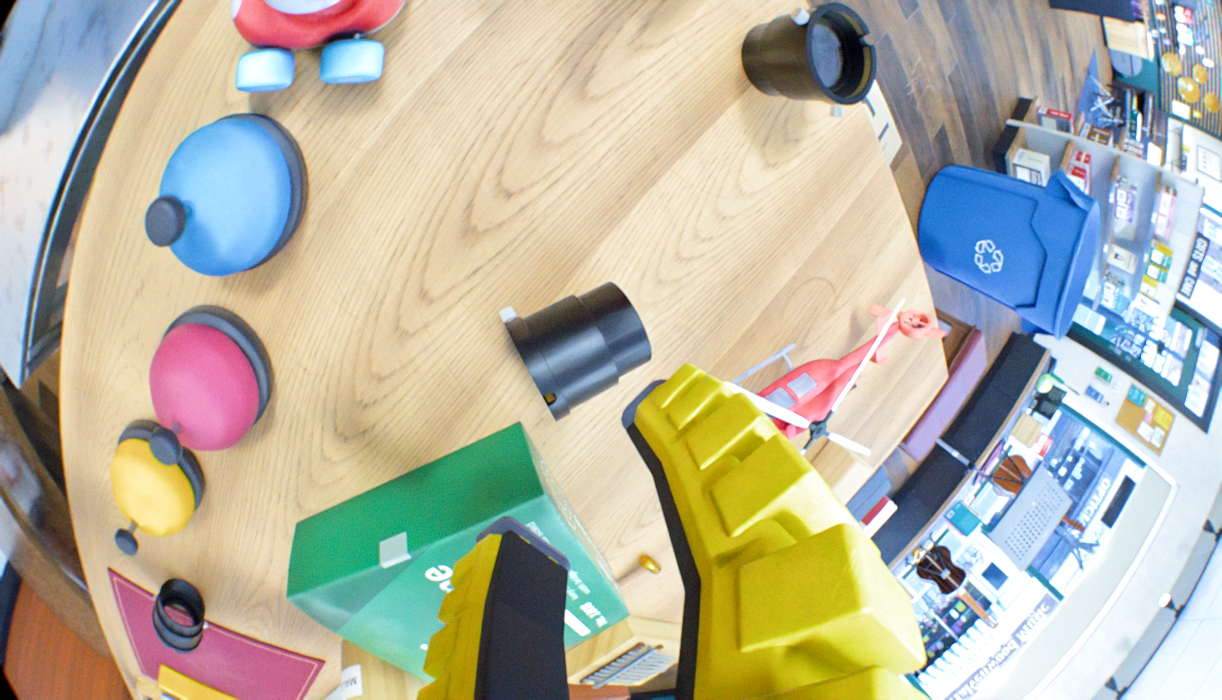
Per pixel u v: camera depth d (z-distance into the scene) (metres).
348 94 0.152
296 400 0.204
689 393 0.074
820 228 0.305
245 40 0.100
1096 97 2.338
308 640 0.288
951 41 1.260
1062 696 1.389
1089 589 1.773
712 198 0.258
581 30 0.182
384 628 0.222
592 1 0.175
